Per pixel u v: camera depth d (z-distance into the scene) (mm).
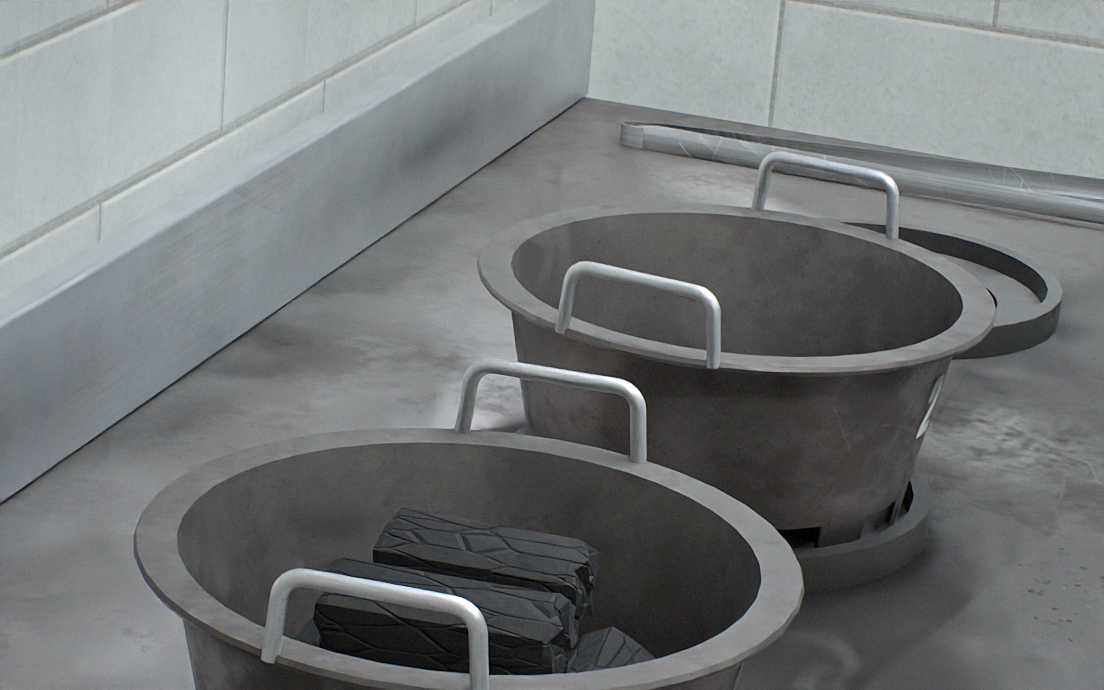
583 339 1355
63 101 1539
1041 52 2133
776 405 1359
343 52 1893
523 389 1445
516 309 1385
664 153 2071
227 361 1625
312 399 1581
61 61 1529
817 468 1383
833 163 1532
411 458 1220
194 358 1602
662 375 1359
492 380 1629
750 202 1978
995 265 1861
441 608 1003
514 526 1225
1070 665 1345
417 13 2006
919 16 2153
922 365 1389
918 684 1315
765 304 1550
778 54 2194
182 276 1568
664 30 2217
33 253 1538
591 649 1145
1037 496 1533
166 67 1650
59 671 1262
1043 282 1812
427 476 1222
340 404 1578
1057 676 1333
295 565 1202
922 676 1323
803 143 2063
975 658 1345
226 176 1625
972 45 2147
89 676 1260
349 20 1893
